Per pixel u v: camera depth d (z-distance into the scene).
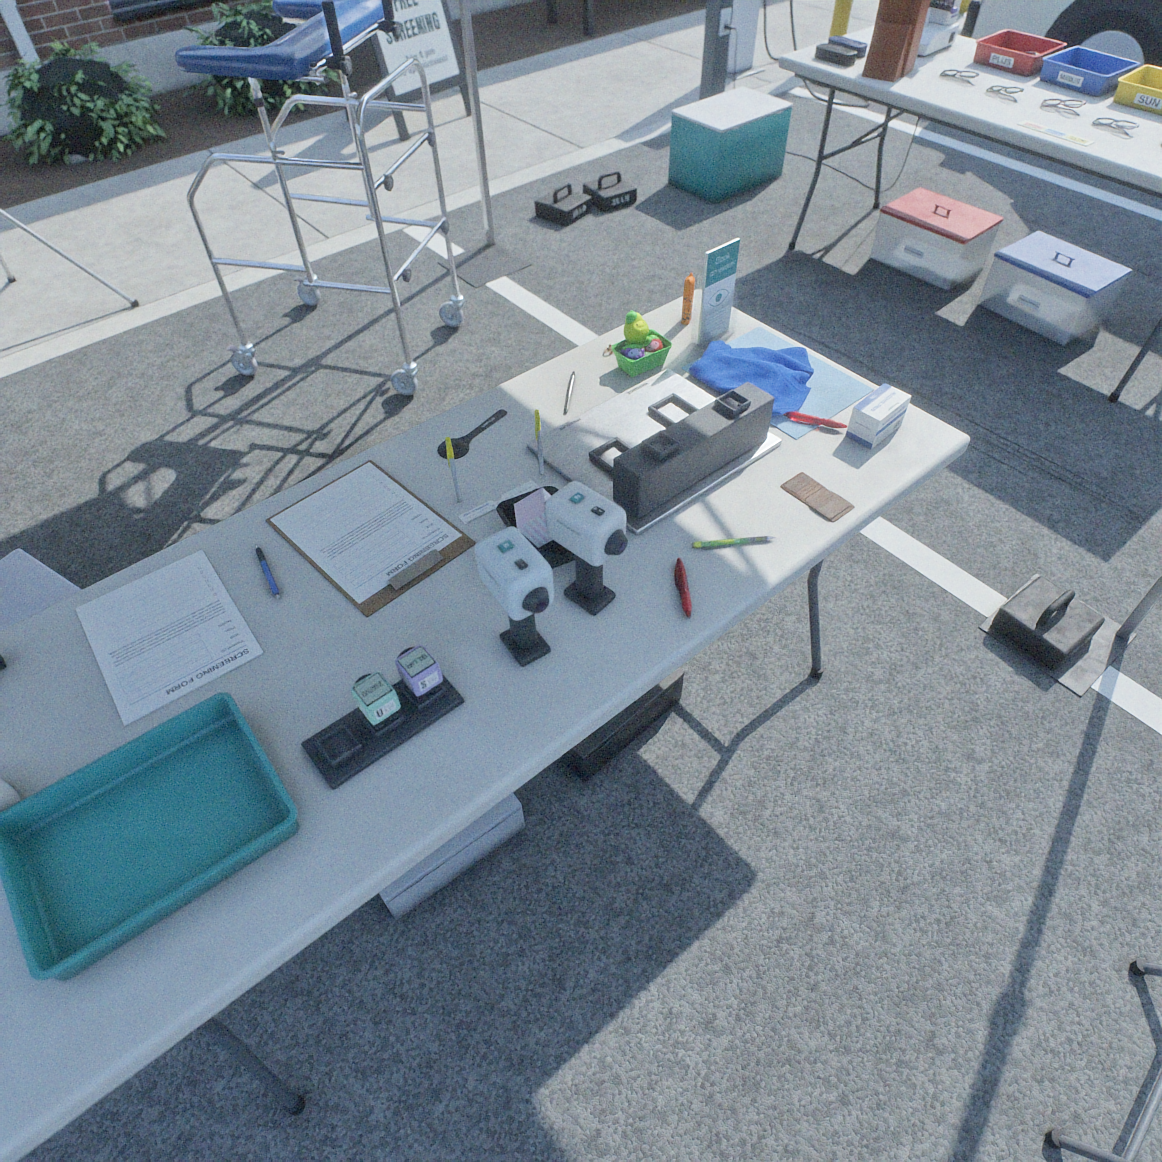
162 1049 0.914
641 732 1.977
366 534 1.408
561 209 3.712
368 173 2.306
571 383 1.678
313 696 1.194
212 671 1.223
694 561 1.359
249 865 1.027
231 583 1.343
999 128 2.605
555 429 1.577
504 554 1.095
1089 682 2.053
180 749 1.135
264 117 2.251
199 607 1.306
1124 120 2.541
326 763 1.108
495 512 1.444
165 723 1.109
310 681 1.212
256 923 0.979
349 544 1.393
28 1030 0.903
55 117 4.177
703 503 1.451
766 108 3.792
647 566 1.353
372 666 1.228
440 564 1.360
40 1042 0.895
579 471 1.495
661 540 1.392
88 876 1.017
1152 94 2.628
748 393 1.482
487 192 3.456
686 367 1.723
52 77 4.137
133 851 1.038
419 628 1.275
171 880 1.012
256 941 0.965
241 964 0.948
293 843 1.045
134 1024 0.906
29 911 0.964
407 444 1.573
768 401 1.467
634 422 1.587
